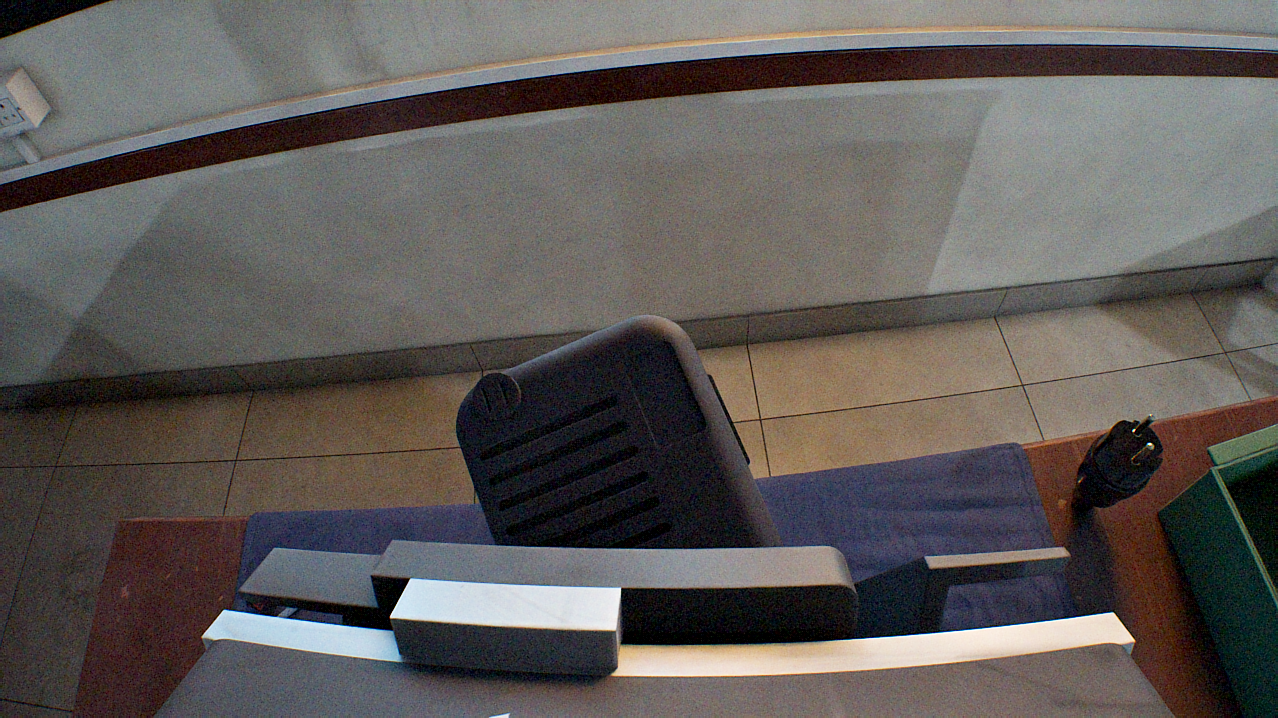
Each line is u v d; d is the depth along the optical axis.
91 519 1.392
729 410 1.480
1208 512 0.350
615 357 0.159
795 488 0.438
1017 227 1.338
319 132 1.026
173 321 1.375
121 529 0.444
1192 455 0.420
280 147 1.038
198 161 1.037
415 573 0.071
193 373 1.518
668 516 0.148
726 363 1.551
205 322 1.387
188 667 0.383
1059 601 0.375
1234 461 0.345
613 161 1.145
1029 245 1.385
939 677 0.060
